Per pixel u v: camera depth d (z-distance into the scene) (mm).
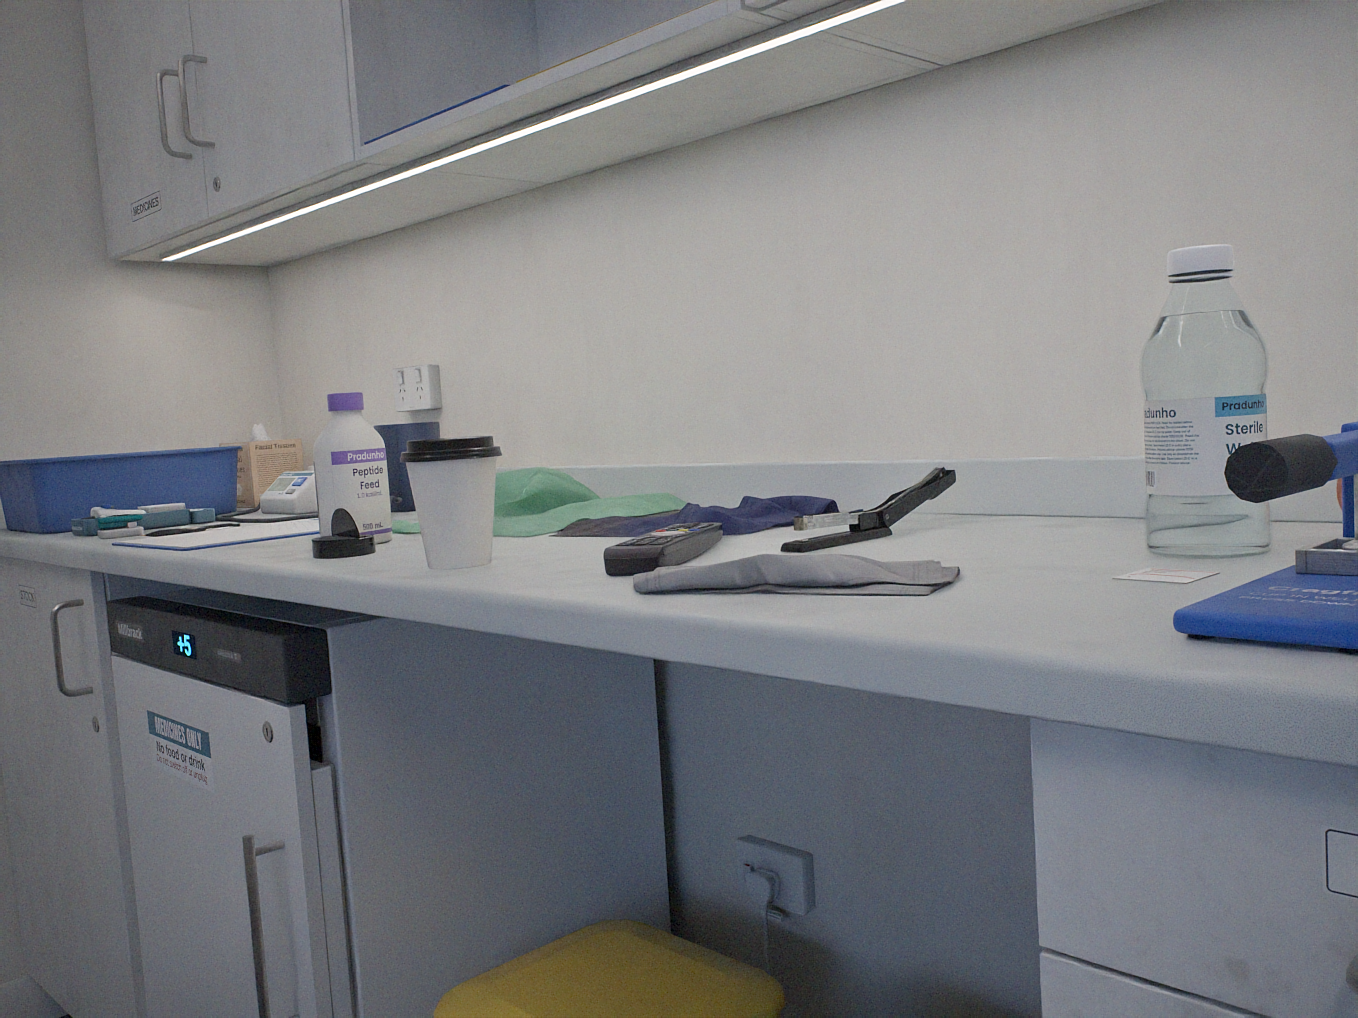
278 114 1658
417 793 1359
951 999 1373
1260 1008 538
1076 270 1174
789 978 1557
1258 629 562
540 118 1341
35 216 2119
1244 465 554
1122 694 549
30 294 2115
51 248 2138
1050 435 1212
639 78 1220
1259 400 841
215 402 2351
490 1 1647
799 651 690
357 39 1506
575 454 1768
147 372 2259
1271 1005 534
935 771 1356
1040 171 1191
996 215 1231
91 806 1745
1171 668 537
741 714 1572
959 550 986
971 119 1240
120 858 1679
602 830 1557
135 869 1653
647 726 1611
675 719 1667
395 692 1338
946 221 1274
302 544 1417
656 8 1529
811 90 1317
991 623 666
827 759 1472
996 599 742
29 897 2046
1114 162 1135
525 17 1690
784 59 1192
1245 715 510
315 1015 1277
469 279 1918
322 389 2308
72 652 1736
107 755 1669
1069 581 793
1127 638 604
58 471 1867
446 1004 1244
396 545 1332
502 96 1289
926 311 1303
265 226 1889
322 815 1279
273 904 1327
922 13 1076
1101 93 1138
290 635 1251
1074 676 566
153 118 1970
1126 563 856
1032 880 1279
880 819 1421
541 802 1485
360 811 1309
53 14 2135
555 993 1235
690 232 1550
